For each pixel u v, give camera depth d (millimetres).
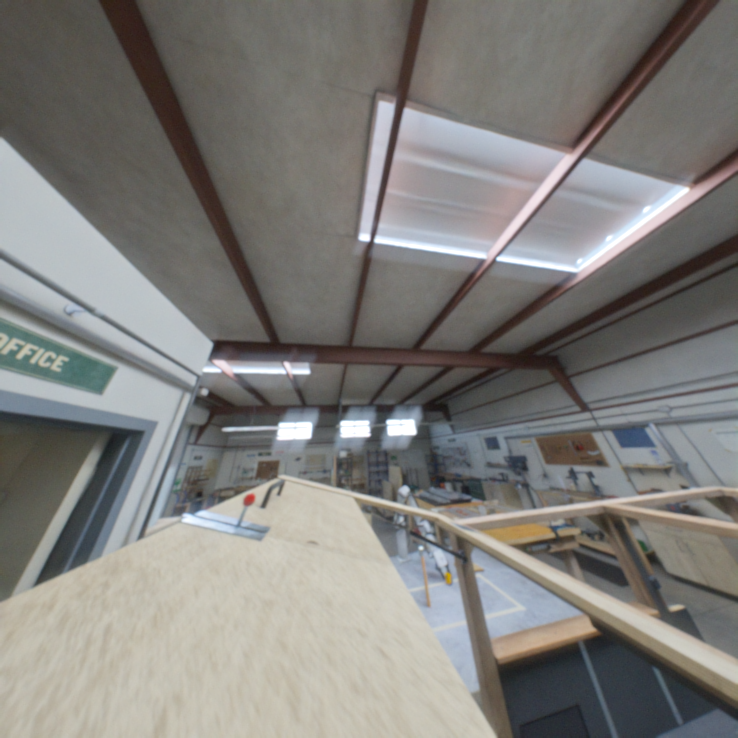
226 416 8426
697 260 2437
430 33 1043
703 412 2760
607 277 2642
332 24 992
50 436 771
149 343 813
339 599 217
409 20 1012
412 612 226
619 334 3592
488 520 966
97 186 1528
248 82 1134
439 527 3307
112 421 734
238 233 1915
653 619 389
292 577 233
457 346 4204
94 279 674
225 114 1240
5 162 486
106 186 1530
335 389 6580
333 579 250
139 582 174
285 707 116
